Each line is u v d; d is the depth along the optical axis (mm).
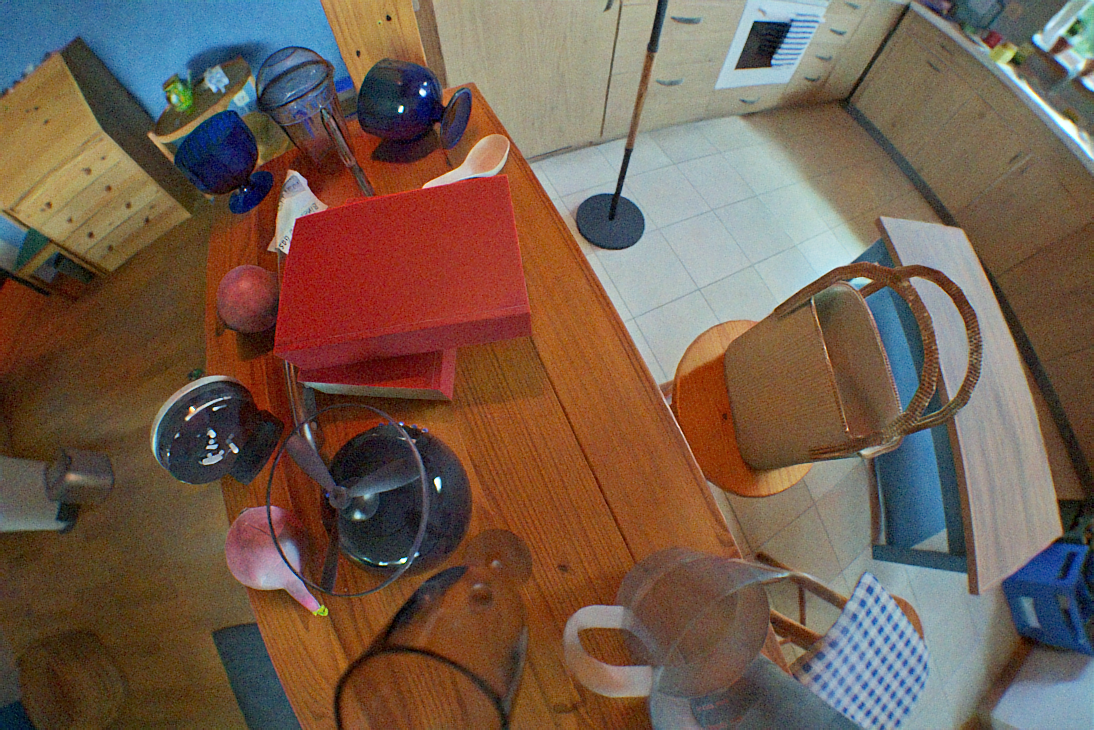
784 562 944
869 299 1208
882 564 895
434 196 288
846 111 1833
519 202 397
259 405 314
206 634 818
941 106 1184
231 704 721
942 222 1497
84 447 1045
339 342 242
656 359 1214
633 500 285
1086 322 772
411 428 287
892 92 1427
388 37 382
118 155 1011
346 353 262
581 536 275
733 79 1369
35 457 994
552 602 255
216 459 238
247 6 1090
